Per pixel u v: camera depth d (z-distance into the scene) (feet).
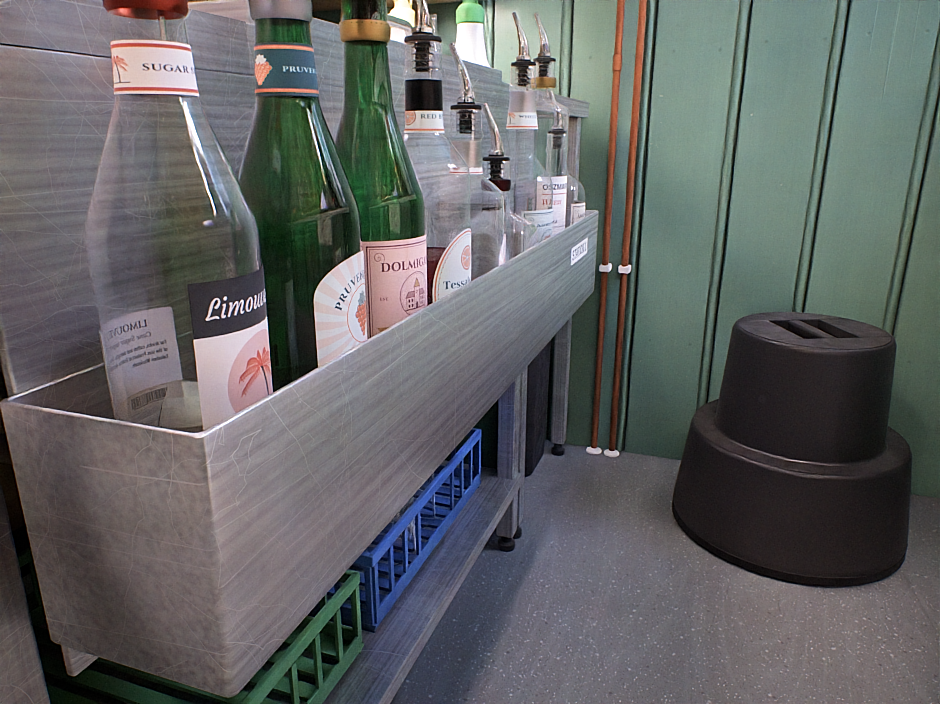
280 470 1.039
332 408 1.166
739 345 4.115
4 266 0.973
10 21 0.945
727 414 4.232
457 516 3.661
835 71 4.341
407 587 3.086
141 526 0.947
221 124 1.356
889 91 4.272
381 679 2.565
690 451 4.403
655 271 5.059
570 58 4.873
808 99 4.429
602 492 4.912
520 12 4.873
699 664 3.315
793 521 3.842
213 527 0.909
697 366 5.150
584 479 5.097
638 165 4.895
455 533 3.505
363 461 1.296
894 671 3.273
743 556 4.015
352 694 2.496
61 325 1.068
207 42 1.298
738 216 4.764
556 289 2.724
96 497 0.962
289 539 1.082
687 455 4.451
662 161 4.831
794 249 4.703
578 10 4.739
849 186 4.489
